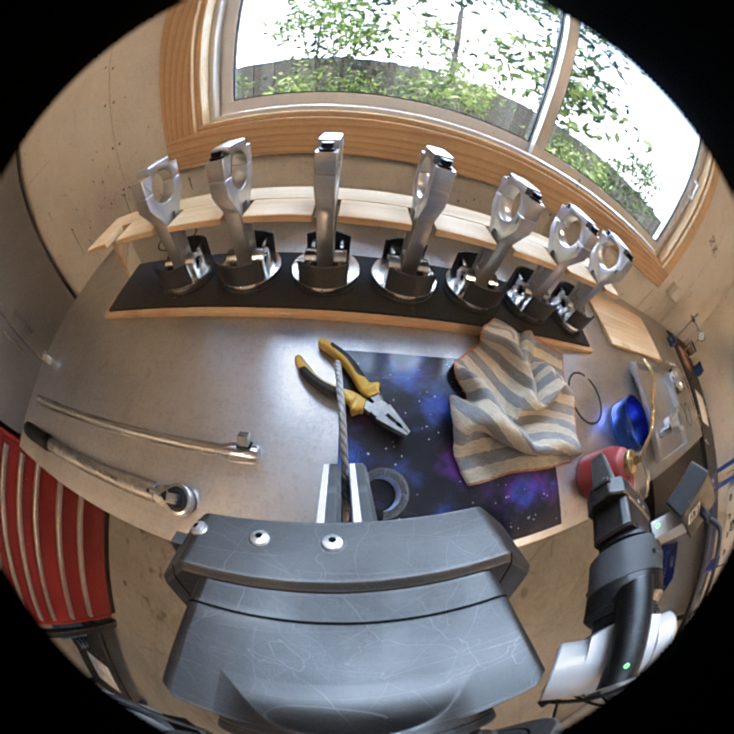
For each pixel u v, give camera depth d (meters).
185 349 0.350
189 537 0.056
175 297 0.378
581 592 0.781
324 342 0.358
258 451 0.279
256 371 0.347
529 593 0.843
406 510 0.275
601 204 0.428
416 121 0.353
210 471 0.270
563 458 0.322
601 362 0.454
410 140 0.385
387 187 0.506
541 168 0.386
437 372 0.376
